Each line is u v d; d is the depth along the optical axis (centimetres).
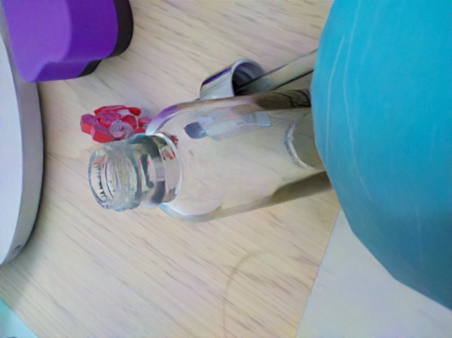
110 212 35.6
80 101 36.2
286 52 25.4
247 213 28.2
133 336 35.7
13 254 42.5
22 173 38.5
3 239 41.5
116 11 31.4
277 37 25.7
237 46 27.2
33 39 32.4
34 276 43.0
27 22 32.6
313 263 26.0
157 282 33.5
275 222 27.1
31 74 33.1
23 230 40.9
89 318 38.7
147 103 32.0
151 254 33.5
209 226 30.0
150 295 34.1
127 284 35.4
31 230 41.8
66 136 37.7
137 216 33.9
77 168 37.4
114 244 35.8
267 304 28.1
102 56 32.1
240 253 28.8
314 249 25.8
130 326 35.8
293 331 27.2
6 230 41.0
